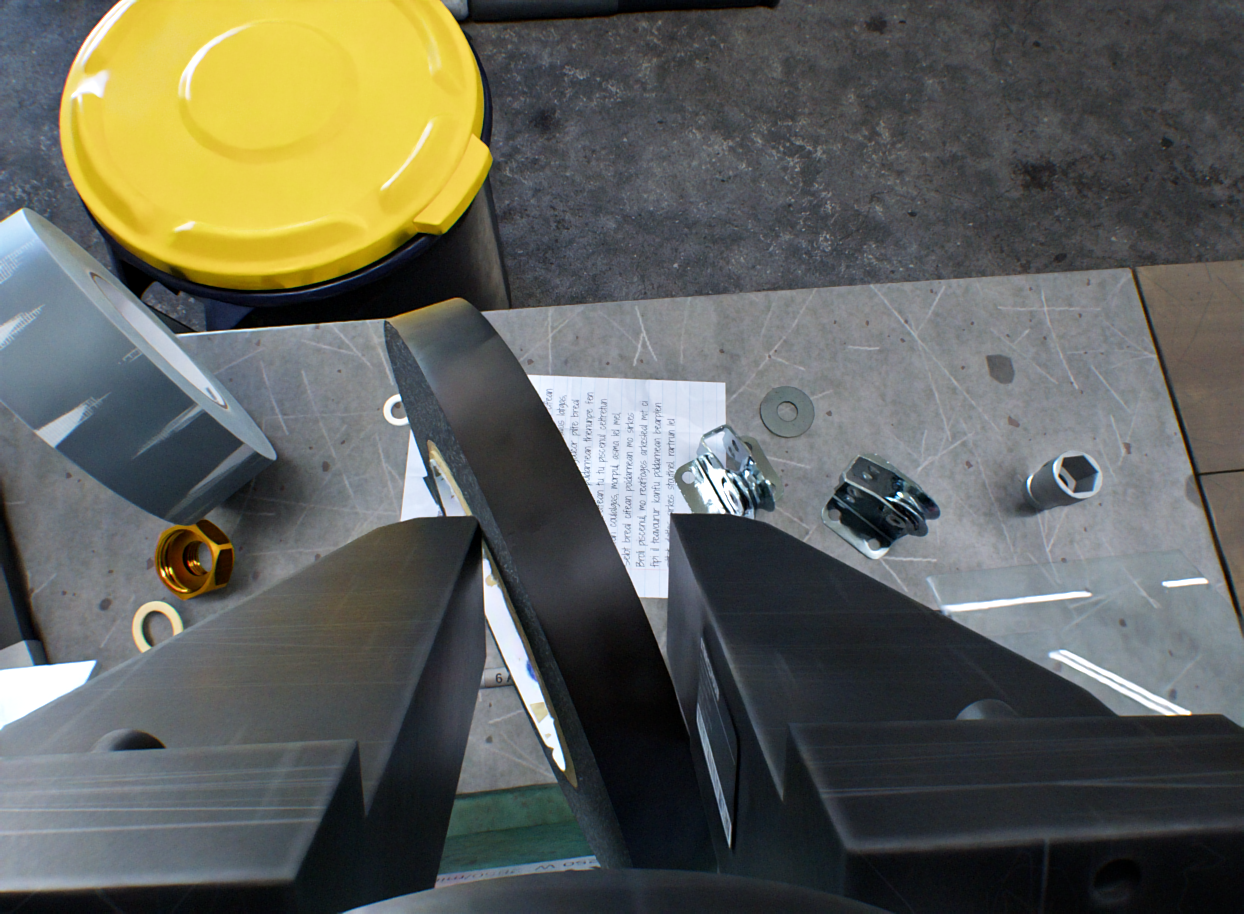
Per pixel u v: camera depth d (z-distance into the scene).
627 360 0.454
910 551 0.433
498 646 0.203
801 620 0.088
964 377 0.464
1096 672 0.420
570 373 0.450
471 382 0.111
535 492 0.102
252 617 0.086
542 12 1.598
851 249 1.519
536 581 0.099
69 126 0.853
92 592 0.400
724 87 1.608
